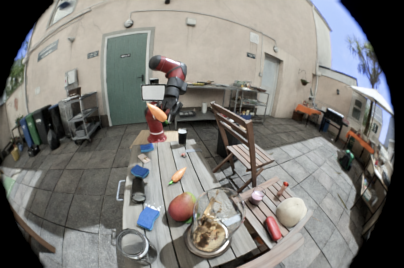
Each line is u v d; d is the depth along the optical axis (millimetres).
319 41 2800
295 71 3298
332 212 754
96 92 2061
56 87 1540
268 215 588
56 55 1130
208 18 1997
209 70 2667
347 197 819
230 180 1445
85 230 631
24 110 1010
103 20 1313
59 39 930
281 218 529
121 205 1006
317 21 2126
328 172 1445
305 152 2054
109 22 1411
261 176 1500
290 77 3362
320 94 3815
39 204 491
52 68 1233
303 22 2229
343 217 585
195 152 961
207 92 2918
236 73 2865
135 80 2315
